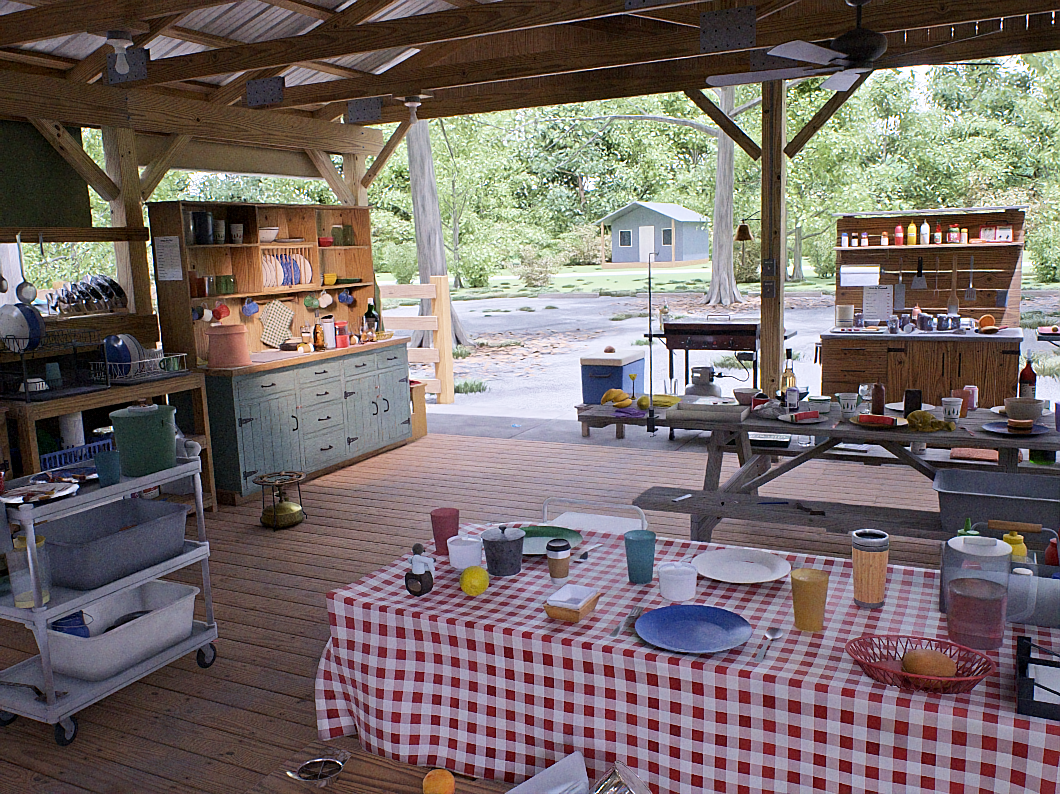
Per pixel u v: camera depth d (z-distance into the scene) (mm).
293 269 6789
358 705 2301
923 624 2078
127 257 5850
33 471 4749
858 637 1911
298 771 2086
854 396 4392
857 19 3792
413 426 7862
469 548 2515
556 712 2069
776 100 6225
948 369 6396
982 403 6334
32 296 5191
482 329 17840
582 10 4300
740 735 1881
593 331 16714
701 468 6548
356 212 7541
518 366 12329
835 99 6106
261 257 6494
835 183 31446
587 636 2060
